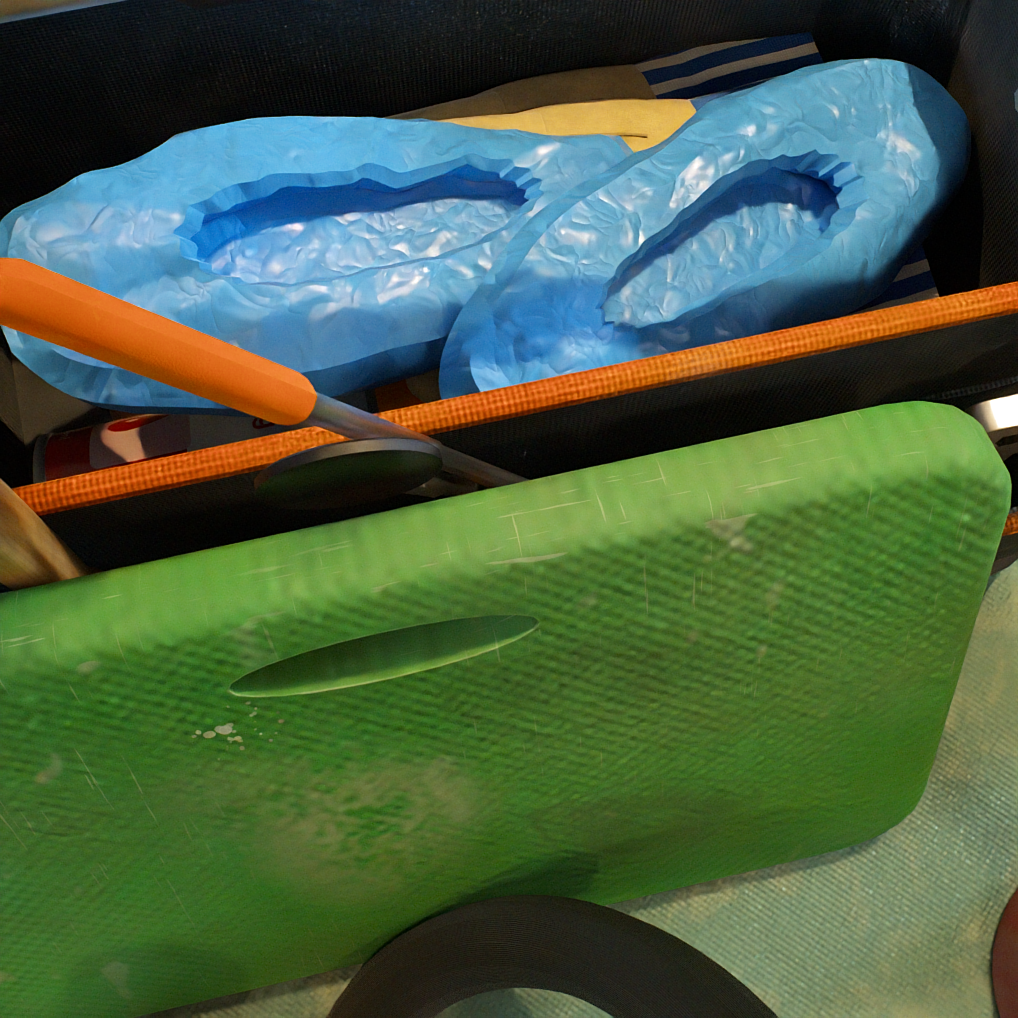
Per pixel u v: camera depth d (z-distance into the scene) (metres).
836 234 0.528
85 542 0.464
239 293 0.480
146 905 0.503
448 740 0.463
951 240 0.626
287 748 0.446
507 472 0.453
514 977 0.515
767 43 0.612
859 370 0.467
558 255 0.491
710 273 0.536
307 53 0.544
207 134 0.499
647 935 0.472
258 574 0.398
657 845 0.553
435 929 0.540
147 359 0.330
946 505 0.422
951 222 0.622
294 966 0.567
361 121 0.522
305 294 0.483
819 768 0.533
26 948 0.509
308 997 0.590
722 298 0.512
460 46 0.562
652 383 0.429
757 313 0.515
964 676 0.628
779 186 0.554
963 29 0.572
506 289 0.485
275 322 0.480
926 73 0.564
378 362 0.495
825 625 0.458
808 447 0.411
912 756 0.542
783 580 0.434
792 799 0.548
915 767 0.549
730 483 0.405
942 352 0.470
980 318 0.438
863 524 0.420
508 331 0.477
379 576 0.397
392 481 0.412
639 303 0.523
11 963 0.515
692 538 0.408
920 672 0.494
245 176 0.489
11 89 0.527
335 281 0.486
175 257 0.474
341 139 0.515
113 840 0.466
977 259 0.604
